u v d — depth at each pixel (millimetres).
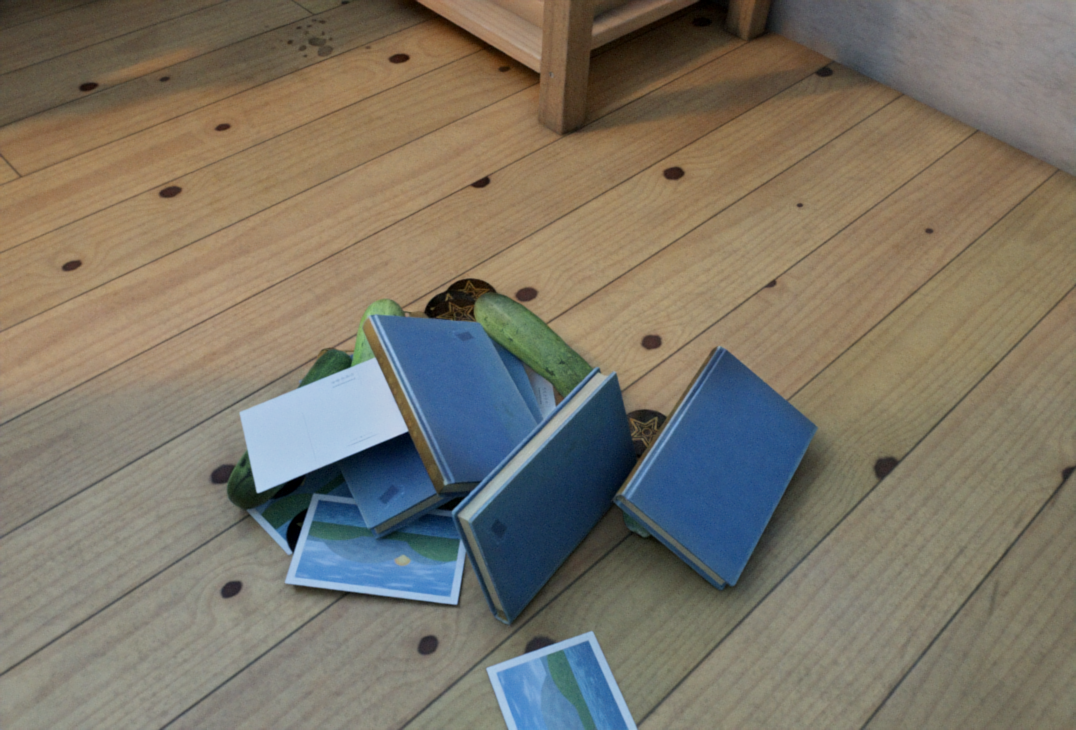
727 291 1023
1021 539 822
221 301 975
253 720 683
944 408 923
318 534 782
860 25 1319
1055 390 947
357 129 1198
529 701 701
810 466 866
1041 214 1146
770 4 1410
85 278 988
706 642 742
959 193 1168
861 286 1040
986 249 1095
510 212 1098
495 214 1094
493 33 1208
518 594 734
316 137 1182
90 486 813
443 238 1061
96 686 694
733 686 718
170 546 777
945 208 1145
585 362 880
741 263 1056
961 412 920
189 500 808
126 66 1273
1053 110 1184
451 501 820
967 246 1097
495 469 708
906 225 1118
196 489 816
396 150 1171
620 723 693
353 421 784
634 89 1296
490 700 701
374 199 1102
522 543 723
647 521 766
